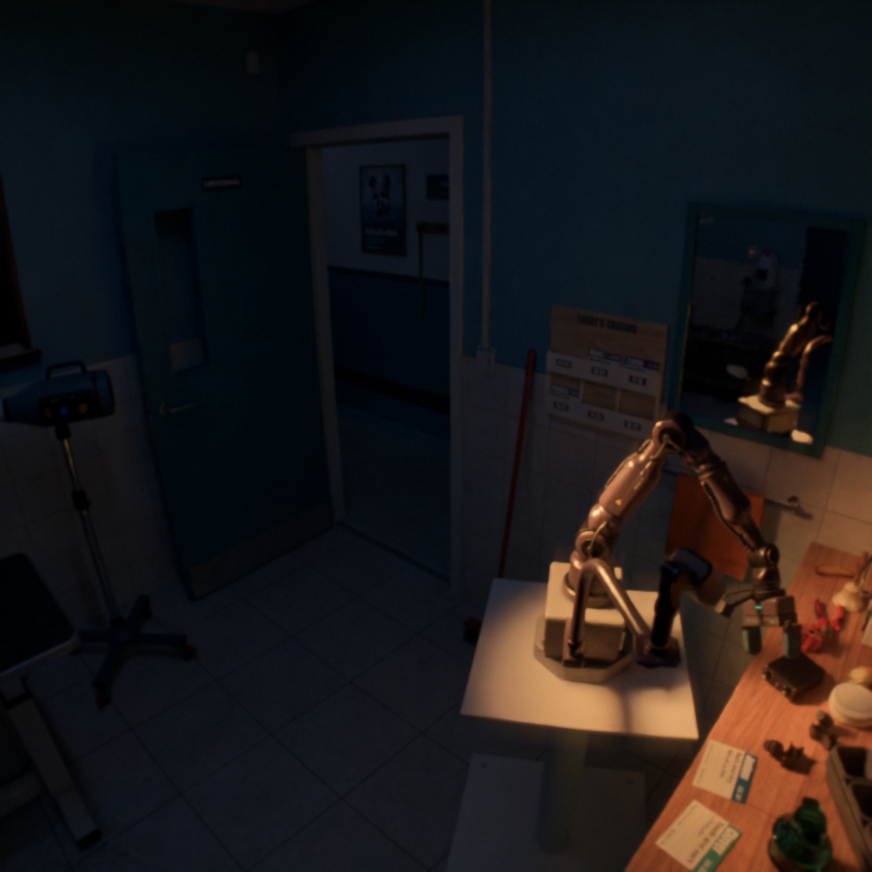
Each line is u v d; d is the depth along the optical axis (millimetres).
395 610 2853
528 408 2355
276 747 2086
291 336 2978
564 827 1641
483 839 1742
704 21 1530
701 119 1629
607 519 1250
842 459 1633
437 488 3975
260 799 1870
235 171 2513
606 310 2021
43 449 2363
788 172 1519
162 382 2490
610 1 1680
